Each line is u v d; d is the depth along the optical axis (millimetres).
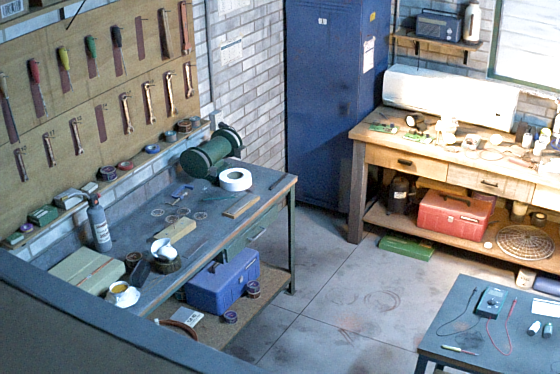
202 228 2743
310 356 3154
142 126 2769
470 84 3518
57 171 2373
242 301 3295
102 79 2444
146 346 714
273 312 3460
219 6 3016
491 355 2055
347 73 3577
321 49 3574
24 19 1666
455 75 3629
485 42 3529
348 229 3970
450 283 3652
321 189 4152
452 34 3455
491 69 3652
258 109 3686
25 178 2204
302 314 3443
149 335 731
